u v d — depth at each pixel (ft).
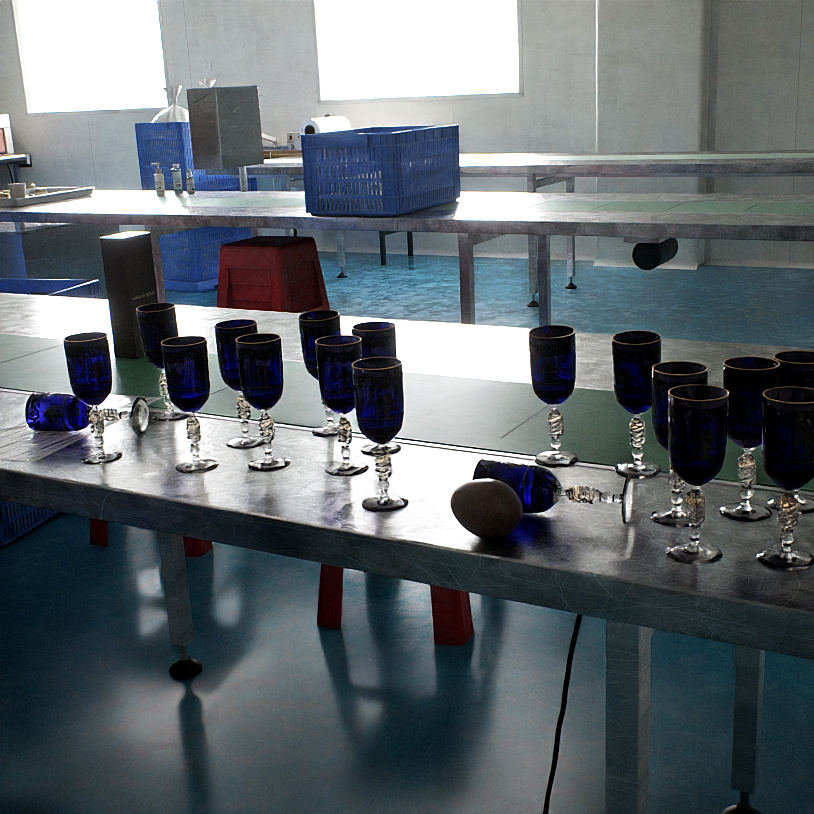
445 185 13.487
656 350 3.966
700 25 21.636
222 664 8.044
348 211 12.814
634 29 22.261
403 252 26.907
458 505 3.609
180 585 7.741
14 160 31.076
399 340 6.512
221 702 7.545
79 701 7.646
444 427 4.816
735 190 22.749
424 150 12.913
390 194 12.406
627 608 3.328
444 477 4.229
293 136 27.077
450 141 13.504
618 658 3.812
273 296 13.758
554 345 4.102
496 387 5.398
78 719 7.425
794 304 19.085
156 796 6.569
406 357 6.101
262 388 4.298
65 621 8.827
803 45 21.399
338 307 20.778
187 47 28.454
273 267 13.686
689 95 22.084
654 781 6.479
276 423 5.016
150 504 4.210
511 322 18.780
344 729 7.157
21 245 15.930
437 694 7.511
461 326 6.800
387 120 26.215
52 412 4.954
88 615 8.910
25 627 8.760
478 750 6.862
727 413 3.288
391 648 8.153
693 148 22.323
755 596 3.159
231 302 14.127
